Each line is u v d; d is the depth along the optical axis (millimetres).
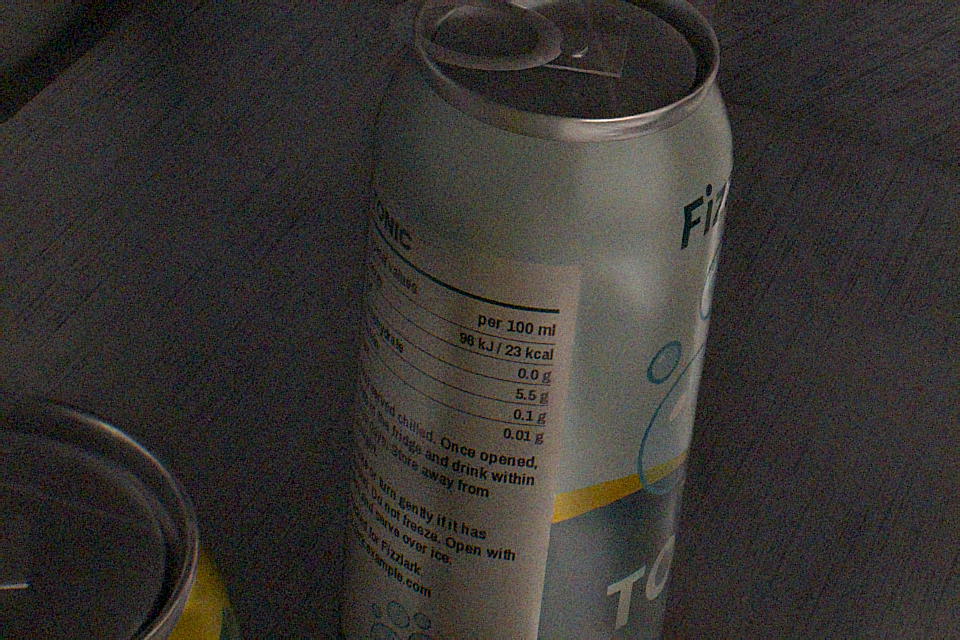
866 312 561
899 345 553
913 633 479
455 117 367
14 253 536
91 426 324
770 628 475
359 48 622
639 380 385
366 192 572
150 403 502
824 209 592
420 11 380
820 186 600
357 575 413
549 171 364
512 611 400
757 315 554
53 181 559
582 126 362
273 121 590
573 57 379
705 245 384
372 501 403
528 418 381
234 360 517
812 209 591
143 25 616
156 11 623
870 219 591
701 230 380
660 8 397
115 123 581
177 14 623
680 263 379
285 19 628
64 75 594
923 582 491
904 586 489
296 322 530
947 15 598
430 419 386
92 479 319
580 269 369
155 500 320
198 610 307
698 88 373
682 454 407
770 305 558
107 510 314
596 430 386
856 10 604
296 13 631
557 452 385
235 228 554
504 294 371
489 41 381
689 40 393
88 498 316
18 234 541
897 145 617
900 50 606
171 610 298
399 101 377
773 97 621
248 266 543
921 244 586
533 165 364
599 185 366
